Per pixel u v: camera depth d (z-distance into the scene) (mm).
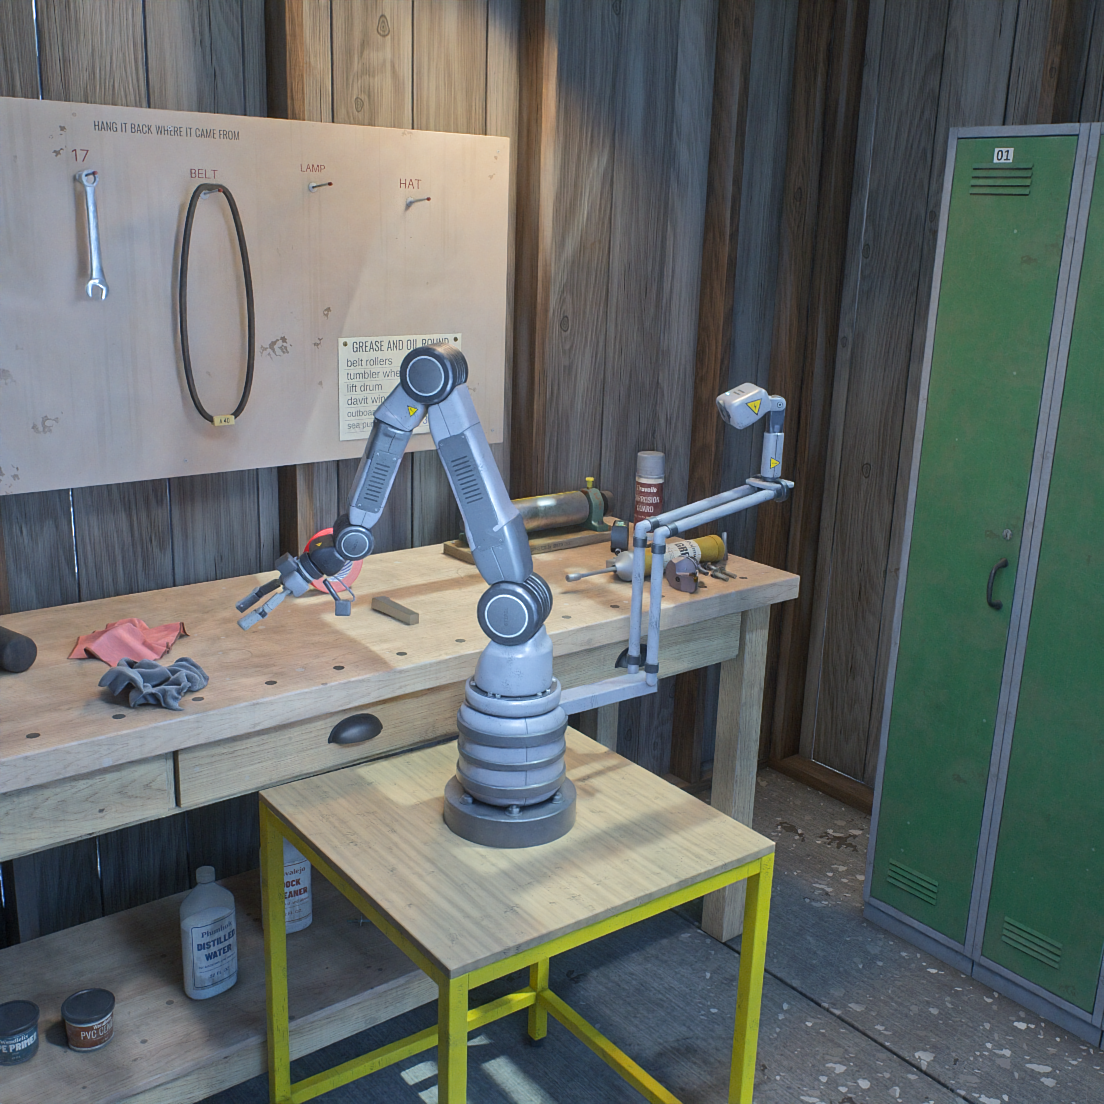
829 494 3520
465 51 2625
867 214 3283
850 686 3561
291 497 2542
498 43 2671
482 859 1770
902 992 2668
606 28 2840
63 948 2303
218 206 2262
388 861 1756
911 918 2827
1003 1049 2494
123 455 2259
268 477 2569
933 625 2663
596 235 2963
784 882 3095
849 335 3385
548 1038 2479
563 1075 2374
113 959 2275
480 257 2645
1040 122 2779
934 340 2563
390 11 2497
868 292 3316
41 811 1746
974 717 2615
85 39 2152
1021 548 2471
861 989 2673
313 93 2435
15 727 1737
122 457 2259
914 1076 2405
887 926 2898
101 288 2165
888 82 3174
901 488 3323
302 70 2318
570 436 3060
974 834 2658
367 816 1883
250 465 2422
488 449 1769
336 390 2503
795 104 3255
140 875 2598
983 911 2668
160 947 2317
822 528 3558
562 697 1861
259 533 2590
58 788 1754
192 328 2285
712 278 3180
